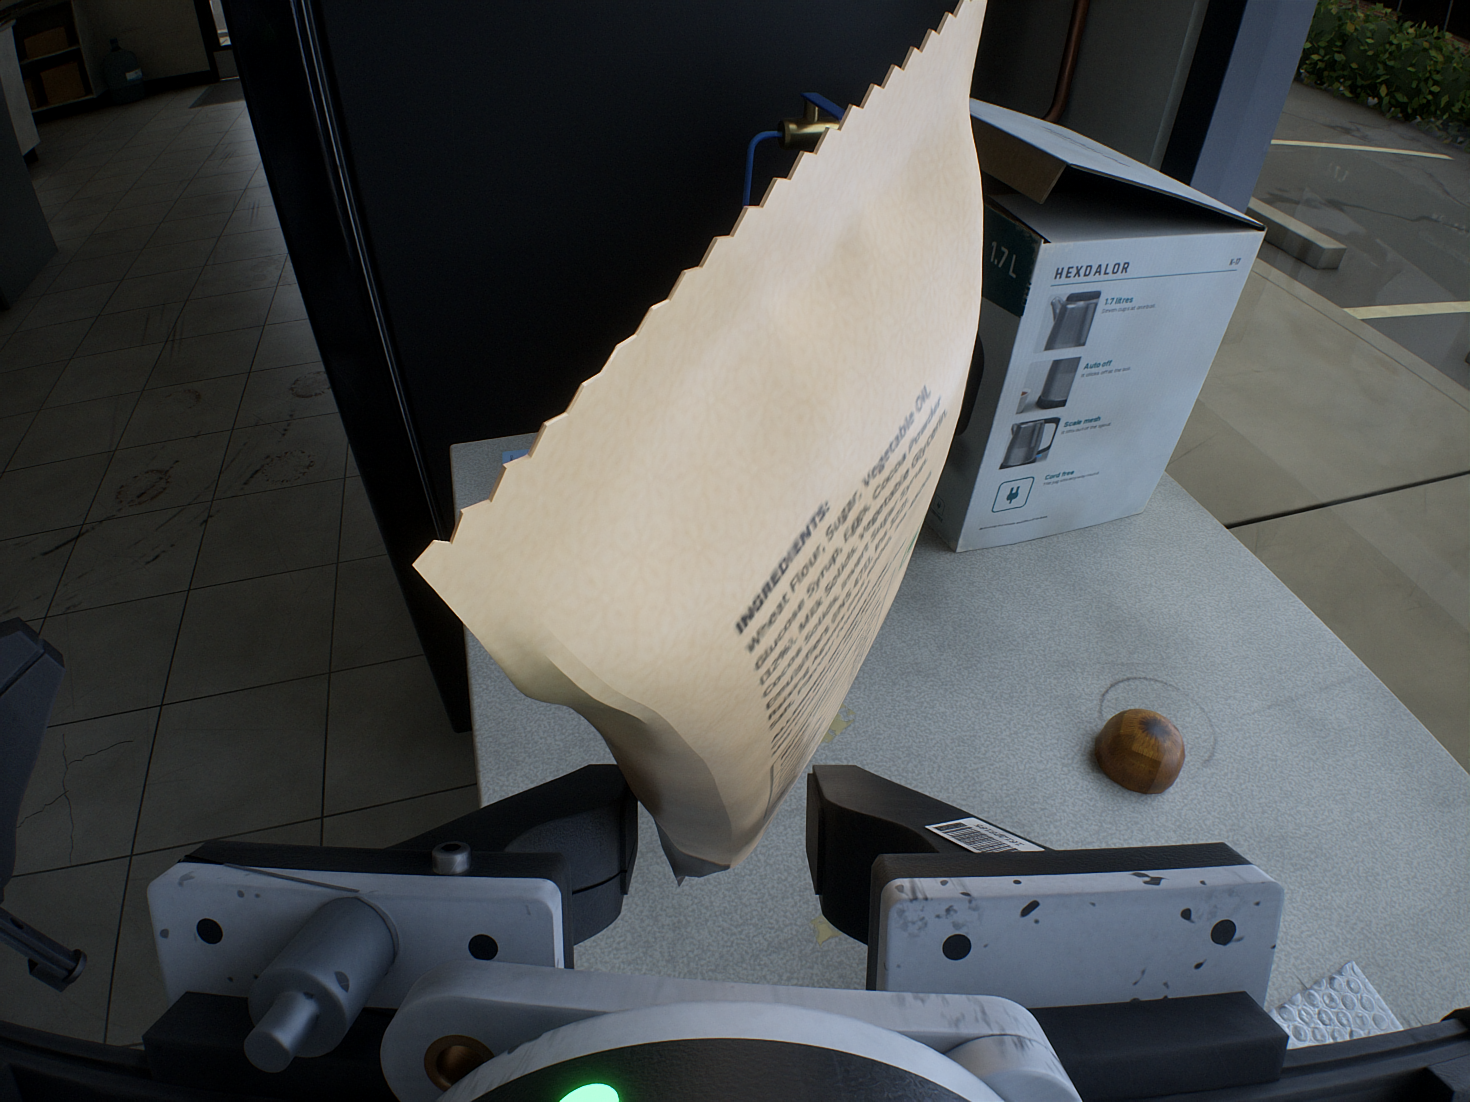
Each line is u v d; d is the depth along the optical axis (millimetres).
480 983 61
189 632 1601
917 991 79
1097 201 546
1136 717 503
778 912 436
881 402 80
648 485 60
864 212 73
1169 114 714
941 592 624
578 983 62
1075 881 81
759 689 81
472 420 956
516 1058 53
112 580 1700
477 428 965
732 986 64
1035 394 559
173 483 1960
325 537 1830
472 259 830
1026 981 79
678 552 64
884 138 69
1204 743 527
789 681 87
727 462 66
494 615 51
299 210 744
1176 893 79
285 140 699
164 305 2710
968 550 660
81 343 2508
